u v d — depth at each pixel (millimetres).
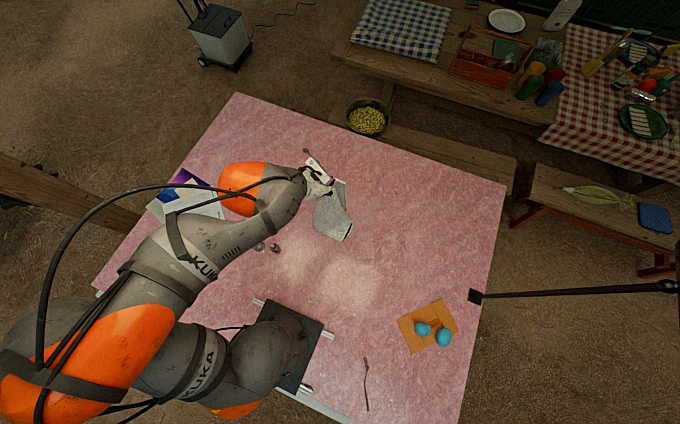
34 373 278
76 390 289
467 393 1594
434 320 1090
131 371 337
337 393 993
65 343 297
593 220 1544
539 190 1598
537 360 1662
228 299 1114
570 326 1737
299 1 2953
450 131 2311
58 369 286
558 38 1666
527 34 1677
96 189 2073
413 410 976
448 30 1685
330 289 1132
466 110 2081
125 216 1458
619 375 1636
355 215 1259
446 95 1615
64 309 357
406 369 1025
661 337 1718
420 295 1127
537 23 1717
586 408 1571
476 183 1329
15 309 1744
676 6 2392
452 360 1037
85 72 2528
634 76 1408
